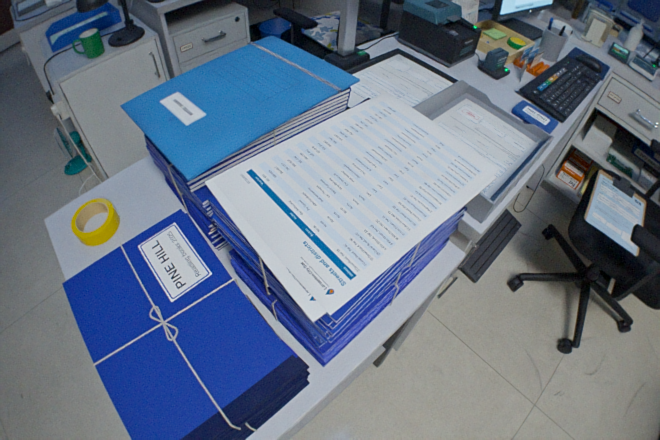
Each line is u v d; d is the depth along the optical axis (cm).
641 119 115.9
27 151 172.0
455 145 46.8
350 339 48.6
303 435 103.3
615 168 138.1
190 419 32.9
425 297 55.5
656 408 106.1
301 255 35.2
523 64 97.8
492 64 91.0
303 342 47.9
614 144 148.2
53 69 108.5
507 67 98.5
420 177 42.7
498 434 104.7
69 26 131.8
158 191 64.9
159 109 49.3
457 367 119.4
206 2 153.1
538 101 85.0
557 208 168.8
